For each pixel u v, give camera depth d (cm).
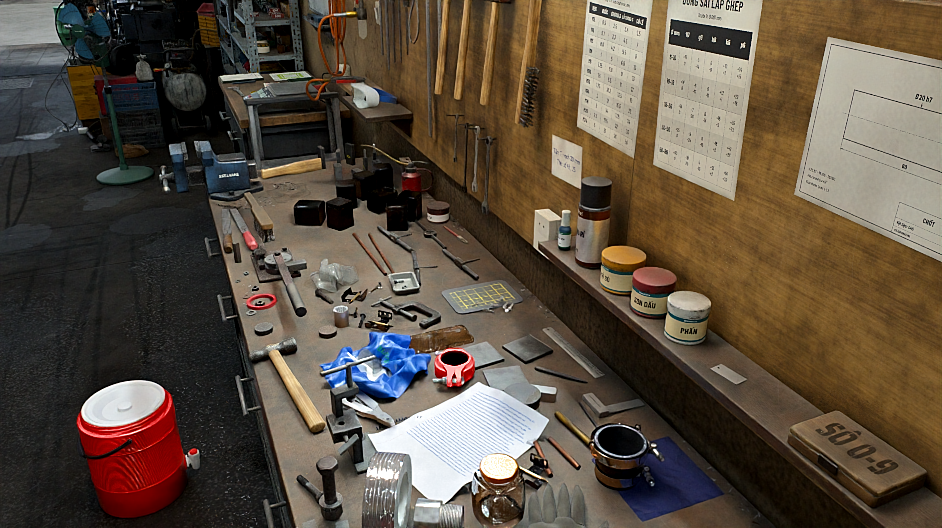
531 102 164.5
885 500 86.9
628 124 135.9
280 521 234.5
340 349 165.9
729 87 110.1
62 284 381.5
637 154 134.9
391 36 262.7
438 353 159.6
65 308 358.7
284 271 189.5
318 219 228.6
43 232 442.5
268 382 154.3
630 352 154.9
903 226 87.1
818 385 103.6
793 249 103.7
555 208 168.2
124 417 229.3
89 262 405.3
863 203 91.7
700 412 135.7
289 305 184.2
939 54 79.8
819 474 92.3
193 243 428.6
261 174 268.0
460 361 158.6
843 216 94.8
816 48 94.5
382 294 189.6
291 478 128.3
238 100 363.0
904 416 91.4
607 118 142.1
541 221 168.0
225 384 301.9
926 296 85.9
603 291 135.9
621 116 137.6
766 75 103.1
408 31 231.0
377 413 142.0
